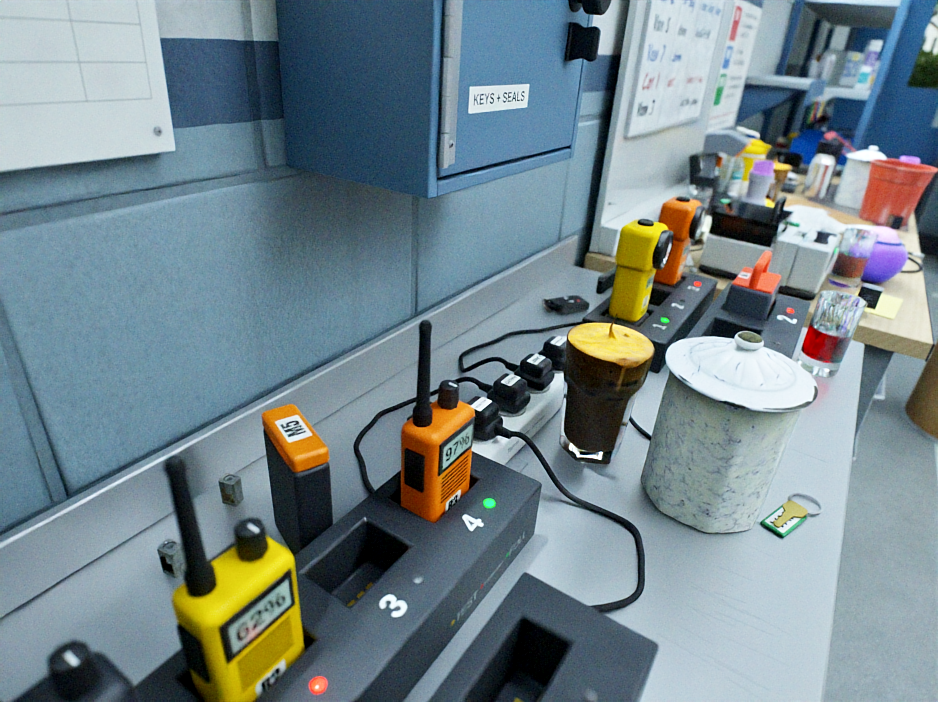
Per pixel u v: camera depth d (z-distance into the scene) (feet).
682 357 1.726
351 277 2.200
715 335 2.744
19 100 1.133
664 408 1.784
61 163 1.230
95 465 1.560
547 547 1.678
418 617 1.222
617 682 1.089
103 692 0.808
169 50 1.392
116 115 1.291
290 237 1.891
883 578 5.296
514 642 1.224
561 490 1.824
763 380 1.594
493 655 1.126
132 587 1.466
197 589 0.943
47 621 1.366
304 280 2.002
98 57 1.225
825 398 2.518
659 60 3.856
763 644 1.440
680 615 1.502
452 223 2.657
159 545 1.480
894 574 5.346
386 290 2.405
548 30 1.779
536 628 1.199
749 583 1.607
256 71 1.614
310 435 1.421
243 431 1.831
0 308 1.270
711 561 1.669
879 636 4.748
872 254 3.769
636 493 1.905
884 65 7.483
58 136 1.209
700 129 5.451
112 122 1.289
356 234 2.150
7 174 1.197
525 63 1.727
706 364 1.656
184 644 0.982
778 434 1.605
